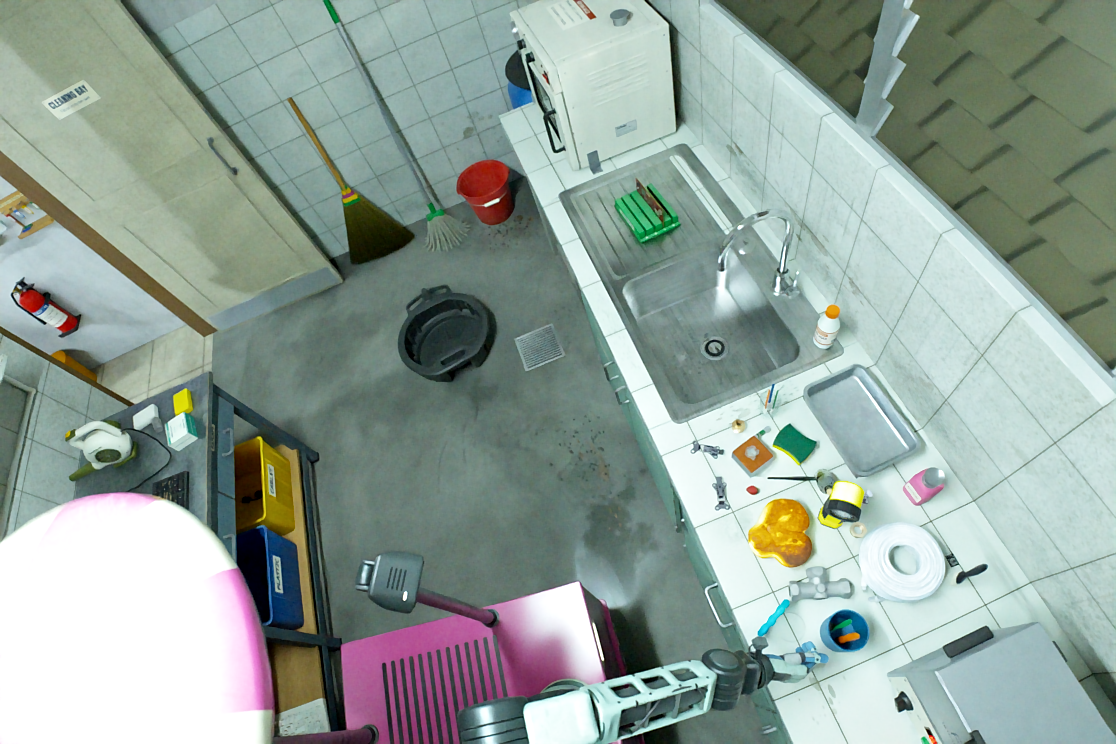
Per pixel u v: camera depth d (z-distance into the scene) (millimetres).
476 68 2761
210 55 2317
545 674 1446
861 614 1164
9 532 1619
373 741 1439
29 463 1783
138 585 557
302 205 3063
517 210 3246
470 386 2709
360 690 1525
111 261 2733
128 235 2609
